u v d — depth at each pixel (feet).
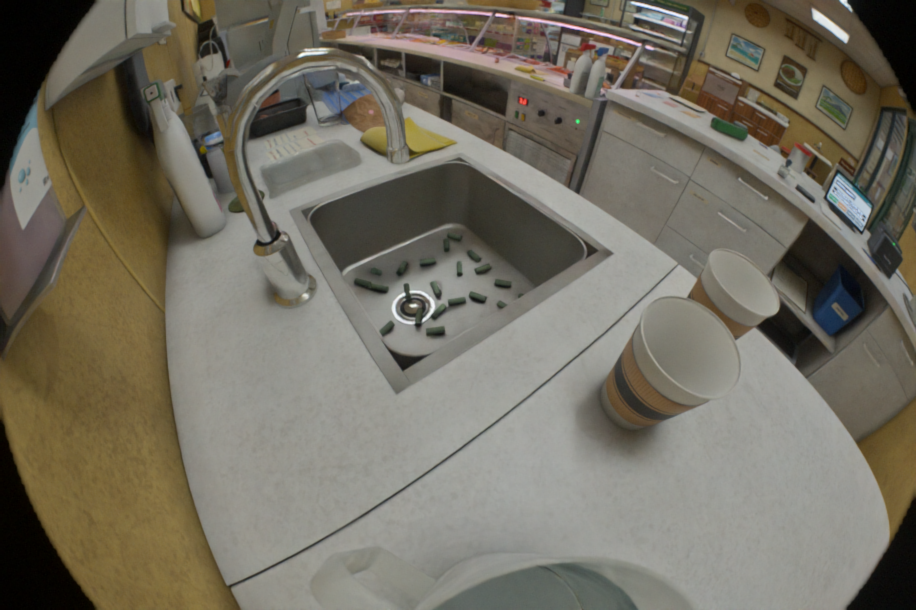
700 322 0.740
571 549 0.664
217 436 0.769
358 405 0.887
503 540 0.680
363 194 1.650
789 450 0.790
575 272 1.289
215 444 0.752
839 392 2.617
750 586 0.512
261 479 0.716
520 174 1.815
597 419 0.897
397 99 0.874
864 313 2.269
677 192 3.888
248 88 0.591
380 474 0.768
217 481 0.685
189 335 0.979
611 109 4.048
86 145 0.541
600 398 0.937
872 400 2.067
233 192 1.617
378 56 8.369
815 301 3.177
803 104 9.001
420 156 1.905
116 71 0.724
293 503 0.690
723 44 10.853
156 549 0.366
